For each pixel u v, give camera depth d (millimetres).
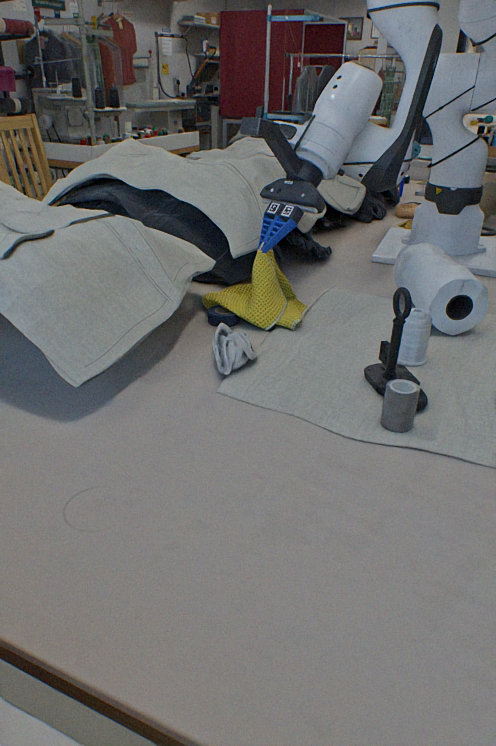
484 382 741
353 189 1500
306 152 880
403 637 404
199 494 537
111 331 680
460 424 653
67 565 456
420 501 534
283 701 361
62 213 865
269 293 887
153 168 1141
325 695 365
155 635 401
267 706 358
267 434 629
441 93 1105
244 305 913
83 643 394
